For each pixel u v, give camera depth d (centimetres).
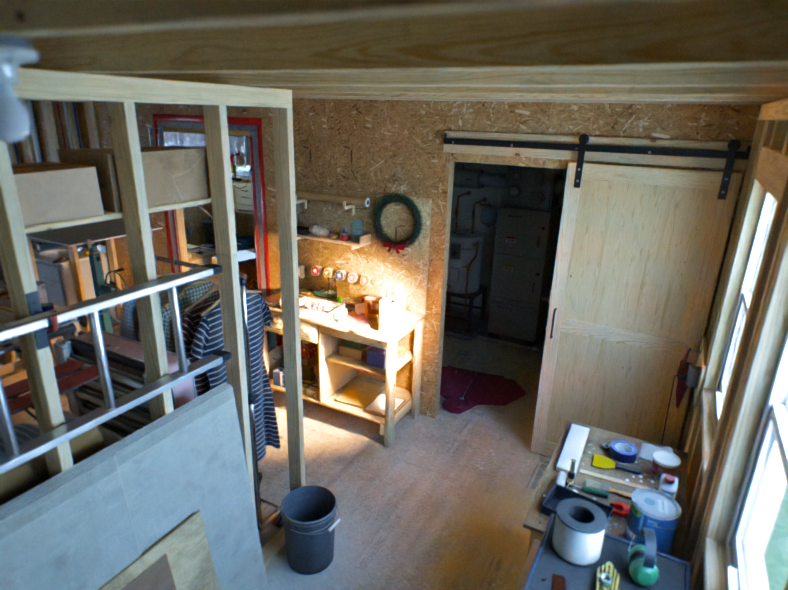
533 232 538.3
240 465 240.9
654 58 89.1
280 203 256.9
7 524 157.1
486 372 519.1
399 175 391.0
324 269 438.6
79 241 452.7
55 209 169.3
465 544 311.0
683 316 322.9
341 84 185.4
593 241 335.3
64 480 172.7
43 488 168.8
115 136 178.5
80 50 154.3
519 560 300.9
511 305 573.7
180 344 202.0
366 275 423.1
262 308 280.9
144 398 189.4
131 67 146.6
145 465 197.8
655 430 350.3
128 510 191.2
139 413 239.3
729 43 83.9
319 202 428.9
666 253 317.6
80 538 176.4
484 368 527.2
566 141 328.5
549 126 332.6
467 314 667.1
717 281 313.0
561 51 95.3
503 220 549.6
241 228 918.3
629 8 88.8
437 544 310.2
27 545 162.3
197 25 59.0
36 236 465.1
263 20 54.2
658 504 202.4
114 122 176.8
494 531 321.1
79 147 563.7
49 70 151.2
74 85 157.7
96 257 499.9
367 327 379.2
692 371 289.8
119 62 148.2
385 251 412.3
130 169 179.6
